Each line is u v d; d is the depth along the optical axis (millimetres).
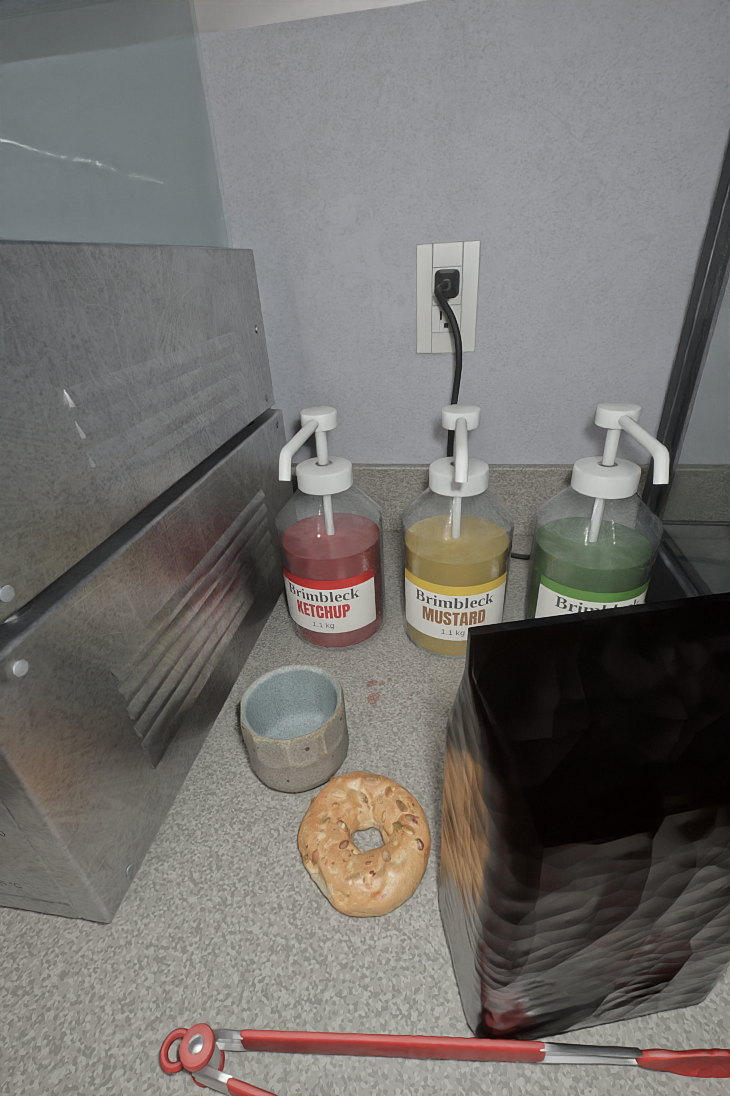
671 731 161
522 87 477
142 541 310
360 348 620
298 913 302
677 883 178
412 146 513
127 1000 271
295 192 549
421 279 566
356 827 333
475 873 192
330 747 349
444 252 550
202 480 384
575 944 192
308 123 516
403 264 567
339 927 295
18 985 279
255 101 514
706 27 439
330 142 522
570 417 622
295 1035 236
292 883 317
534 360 596
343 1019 259
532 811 159
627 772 161
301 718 411
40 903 292
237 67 503
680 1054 223
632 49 453
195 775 390
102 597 275
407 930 292
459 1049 231
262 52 494
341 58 487
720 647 169
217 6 501
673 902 186
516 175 511
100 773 278
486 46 467
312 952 285
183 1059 227
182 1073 245
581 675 164
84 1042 257
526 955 191
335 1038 234
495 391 621
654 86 463
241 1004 266
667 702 163
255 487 489
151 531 319
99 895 280
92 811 273
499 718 159
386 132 510
